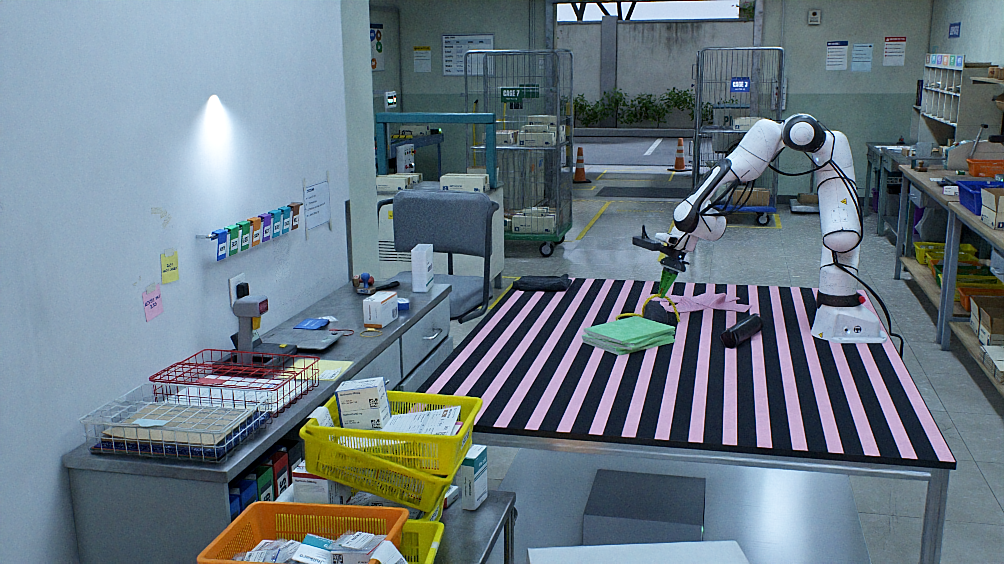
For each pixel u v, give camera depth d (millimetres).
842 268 2975
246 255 2860
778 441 2258
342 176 3537
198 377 2337
